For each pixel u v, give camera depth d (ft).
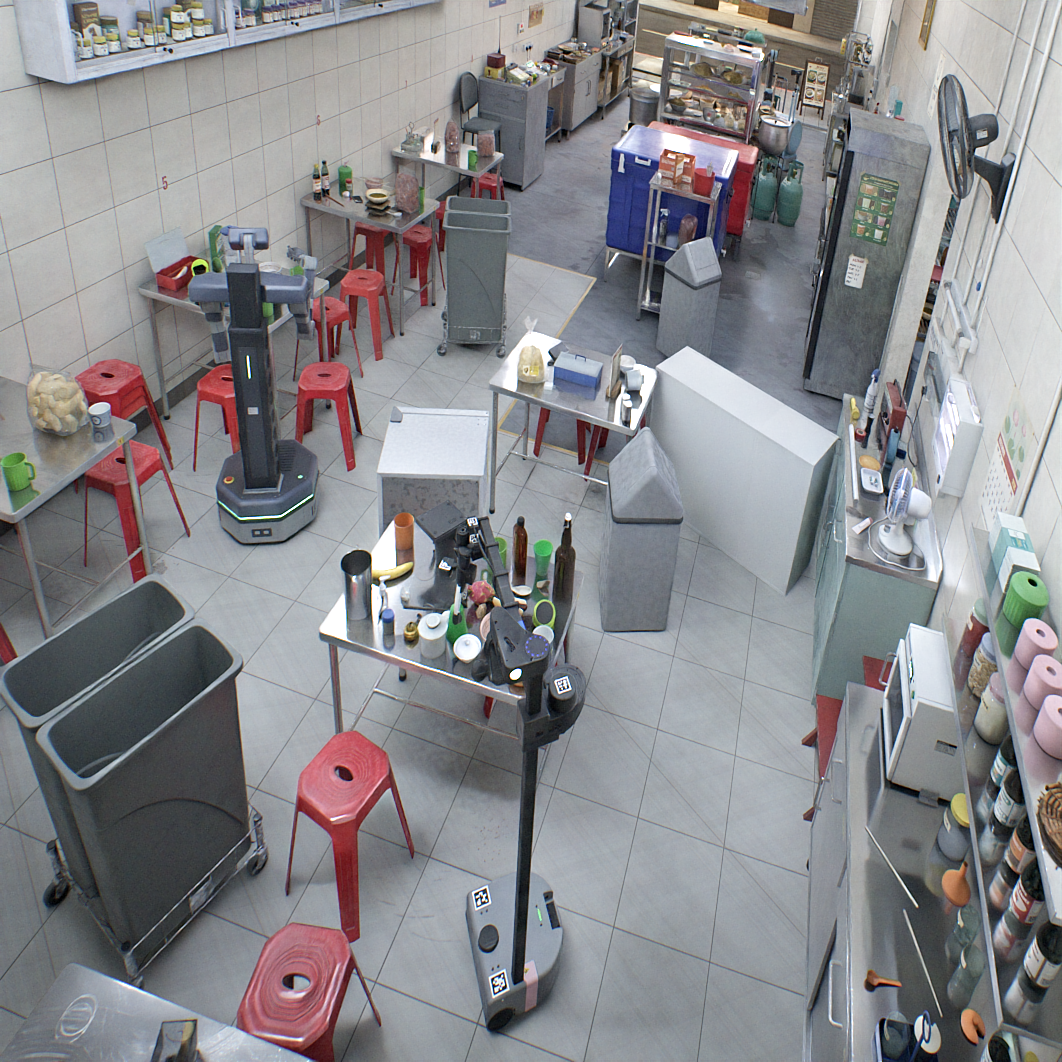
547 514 15.139
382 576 9.665
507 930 8.635
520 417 17.543
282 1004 6.894
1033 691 6.270
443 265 22.929
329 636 8.929
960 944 7.060
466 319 18.761
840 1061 6.485
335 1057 7.860
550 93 34.644
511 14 29.689
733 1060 8.488
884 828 7.872
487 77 27.701
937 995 6.674
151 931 7.798
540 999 8.504
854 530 11.686
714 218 22.195
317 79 18.487
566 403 13.656
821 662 12.001
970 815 6.647
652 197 21.002
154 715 8.034
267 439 12.640
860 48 41.741
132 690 7.727
